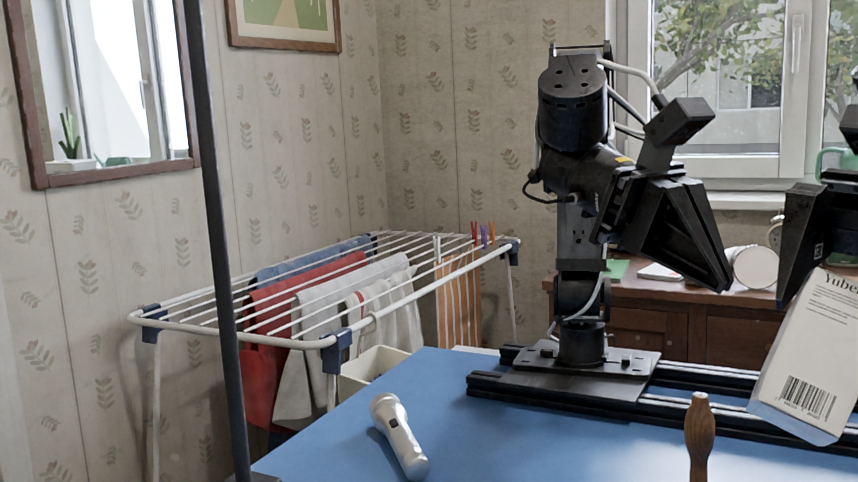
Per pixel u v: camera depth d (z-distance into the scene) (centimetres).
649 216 61.3
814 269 54.9
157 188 169.7
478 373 104.9
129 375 165.2
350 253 219.3
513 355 114.2
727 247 207.6
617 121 227.7
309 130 219.1
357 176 243.1
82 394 154.7
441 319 201.3
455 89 239.2
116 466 163.3
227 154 189.2
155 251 170.1
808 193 58.1
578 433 91.2
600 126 64.5
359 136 243.0
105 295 158.6
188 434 181.9
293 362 163.5
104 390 159.5
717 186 217.1
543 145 69.4
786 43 199.4
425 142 248.4
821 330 52.5
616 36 223.0
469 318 217.7
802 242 57.6
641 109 221.3
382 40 248.8
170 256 174.1
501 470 83.2
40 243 144.7
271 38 199.6
